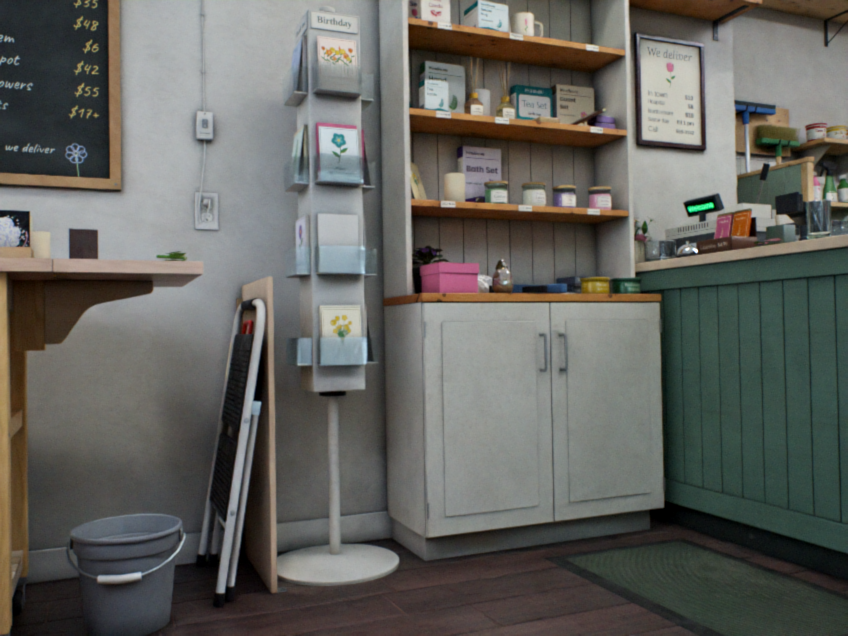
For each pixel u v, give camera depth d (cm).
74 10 225.9
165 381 233.9
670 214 309.0
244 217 244.2
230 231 242.4
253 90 246.2
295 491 248.3
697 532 260.0
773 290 226.1
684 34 314.0
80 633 180.5
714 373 248.2
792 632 172.6
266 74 247.9
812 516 213.7
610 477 251.7
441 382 229.8
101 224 228.0
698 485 255.4
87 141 226.4
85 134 226.2
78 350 224.9
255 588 210.4
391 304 252.0
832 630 173.3
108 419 227.5
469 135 269.8
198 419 237.3
